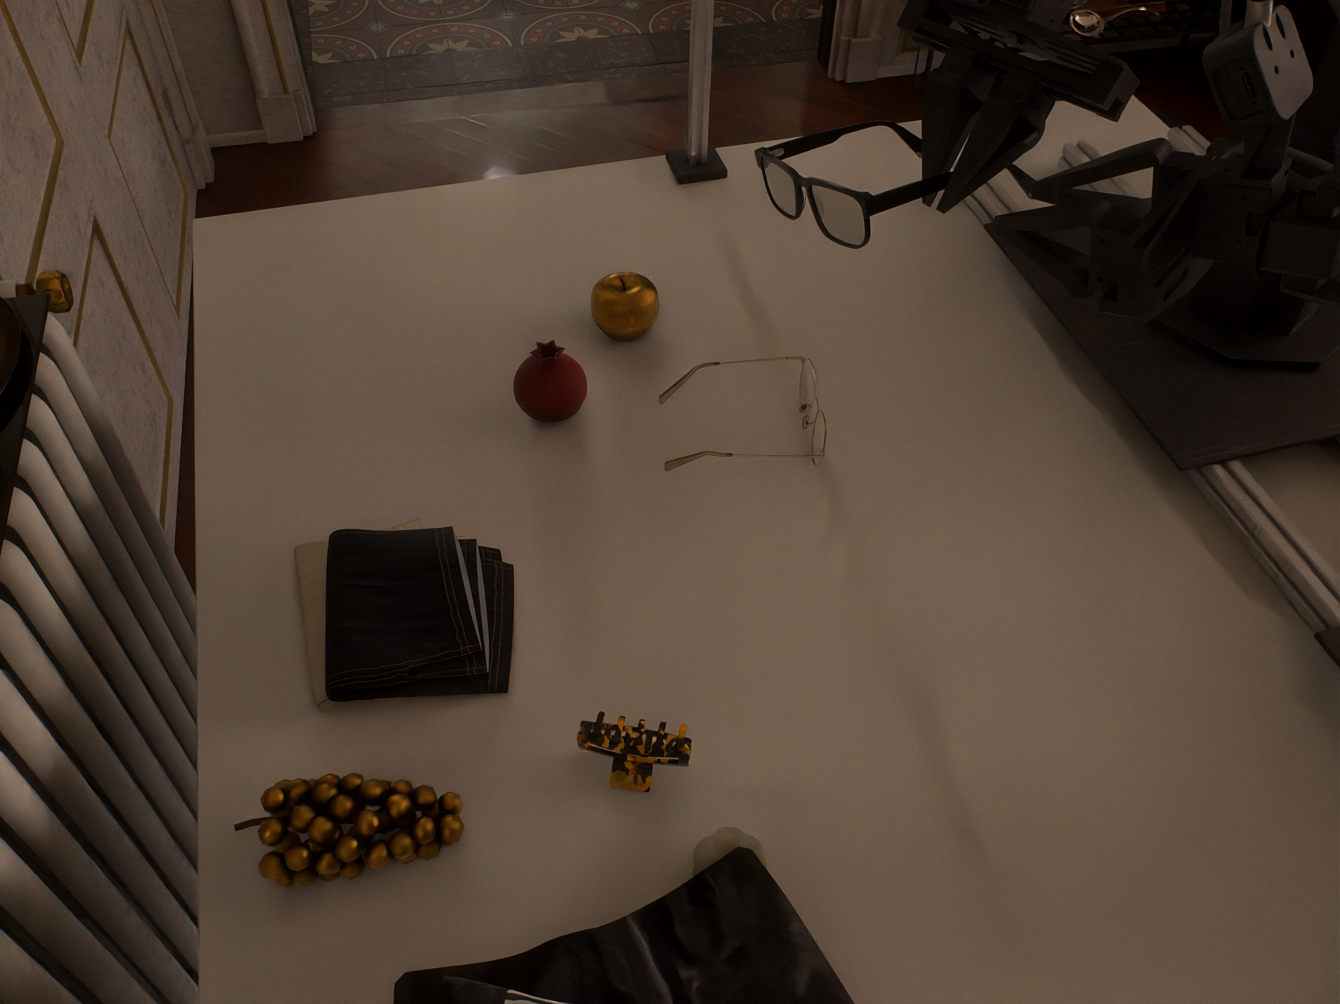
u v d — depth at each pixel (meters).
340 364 1.102
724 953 0.720
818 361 1.121
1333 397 1.047
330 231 1.250
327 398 1.069
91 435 1.038
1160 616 0.918
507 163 2.960
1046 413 1.077
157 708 1.096
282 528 0.960
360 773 0.808
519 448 1.030
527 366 1.020
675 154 1.350
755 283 1.204
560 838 0.778
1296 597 0.921
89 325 1.798
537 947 0.711
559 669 0.871
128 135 2.249
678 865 0.767
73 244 1.773
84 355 1.749
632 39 3.442
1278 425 1.020
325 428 1.042
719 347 1.132
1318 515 0.996
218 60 2.834
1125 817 0.798
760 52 3.404
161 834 1.044
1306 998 0.717
